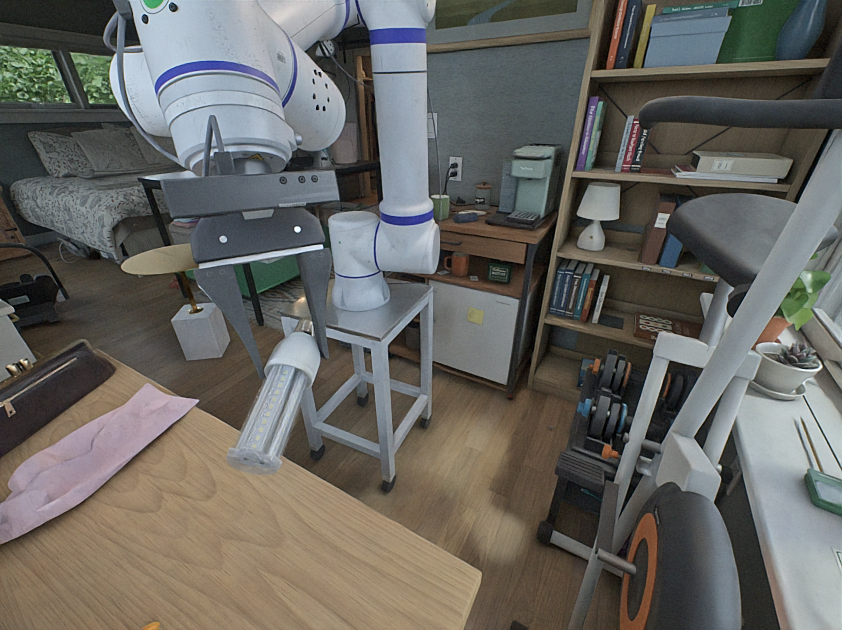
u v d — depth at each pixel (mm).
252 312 2635
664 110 418
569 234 1718
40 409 696
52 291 2453
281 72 351
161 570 482
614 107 1440
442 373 2017
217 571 481
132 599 453
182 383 1950
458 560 492
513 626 970
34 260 3614
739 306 543
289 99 379
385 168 951
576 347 1960
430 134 1874
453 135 1824
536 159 1357
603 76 1205
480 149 1788
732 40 1168
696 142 1363
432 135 1871
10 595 457
